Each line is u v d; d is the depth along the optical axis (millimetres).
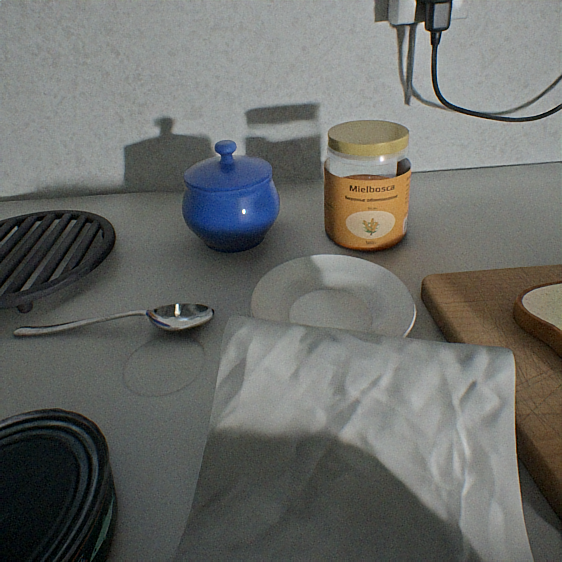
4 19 478
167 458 250
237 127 532
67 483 212
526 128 548
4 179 546
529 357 277
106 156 540
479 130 546
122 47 492
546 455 227
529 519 221
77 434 232
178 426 266
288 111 527
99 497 202
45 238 467
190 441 258
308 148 546
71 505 204
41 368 313
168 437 261
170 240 448
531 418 243
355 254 408
